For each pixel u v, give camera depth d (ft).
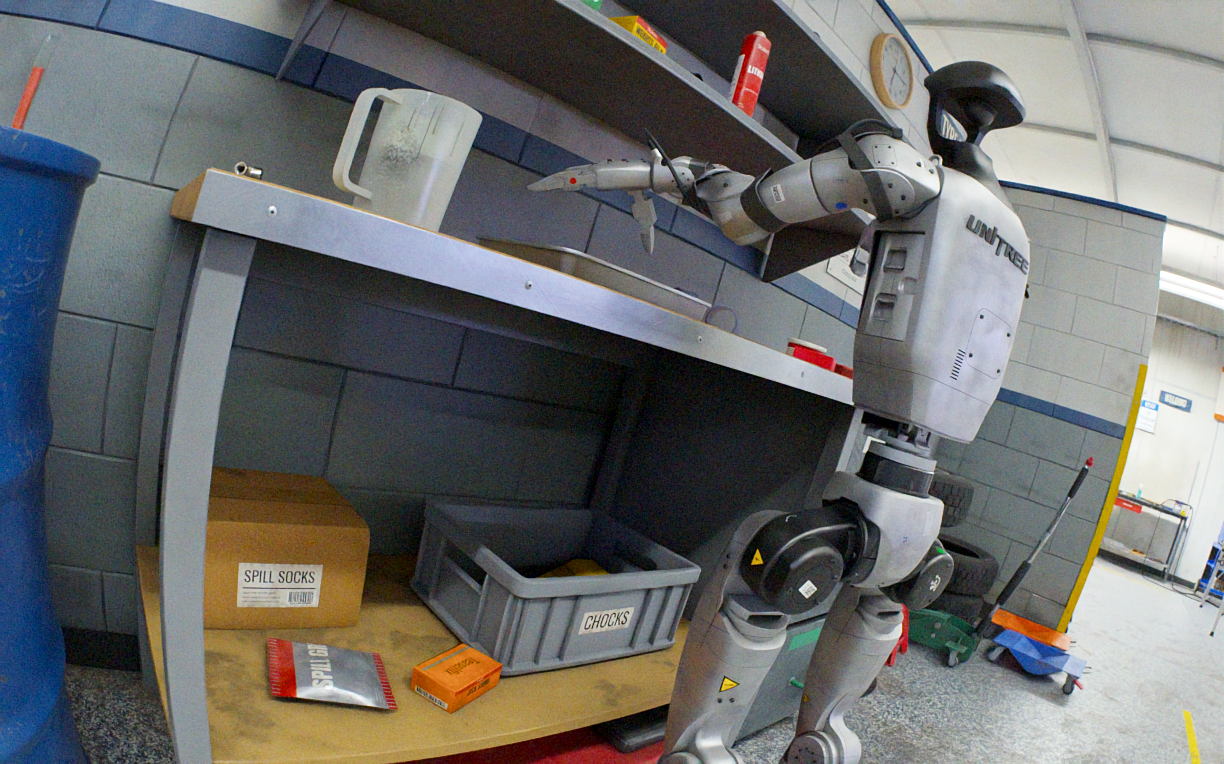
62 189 1.213
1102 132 11.434
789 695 4.235
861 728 5.049
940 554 2.406
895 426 4.908
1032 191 9.626
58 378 2.293
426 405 3.935
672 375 4.701
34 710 1.160
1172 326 19.909
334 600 2.740
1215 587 15.234
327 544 2.660
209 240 1.278
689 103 3.423
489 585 2.990
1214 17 5.608
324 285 3.113
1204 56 6.876
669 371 4.726
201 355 1.332
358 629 2.848
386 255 1.540
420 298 3.518
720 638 2.210
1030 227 9.639
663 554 3.864
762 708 3.980
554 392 4.589
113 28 1.960
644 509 4.691
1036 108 13.459
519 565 3.988
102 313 2.424
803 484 3.847
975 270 2.008
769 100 5.058
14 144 0.863
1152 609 12.317
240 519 2.348
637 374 4.811
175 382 1.348
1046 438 9.092
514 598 2.856
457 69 3.440
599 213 4.442
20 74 1.632
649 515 4.650
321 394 3.444
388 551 3.979
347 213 1.439
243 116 2.691
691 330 2.360
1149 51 7.990
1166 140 10.805
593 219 4.424
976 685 6.382
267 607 2.476
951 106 2.268
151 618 2.097
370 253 1.510
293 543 2.528
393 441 3.835
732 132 3.698
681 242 5.040
